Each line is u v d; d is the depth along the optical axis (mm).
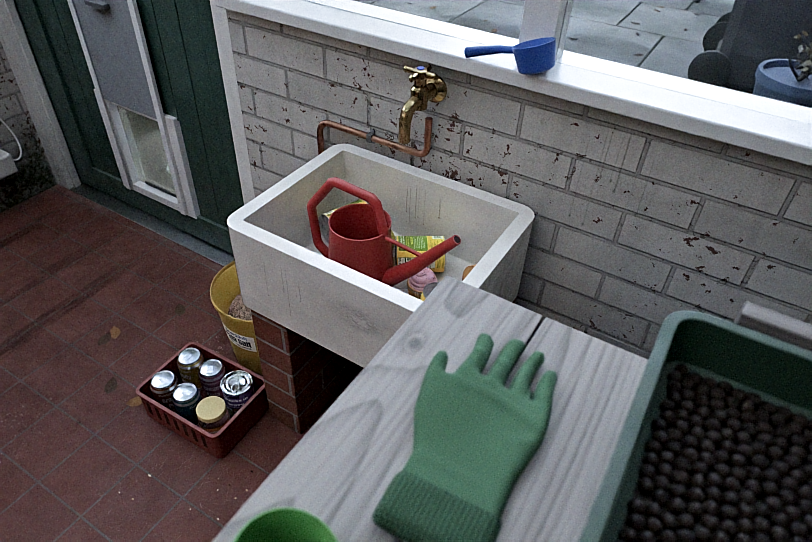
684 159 991
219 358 1564
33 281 1905
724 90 995
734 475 411
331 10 1244
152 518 1336
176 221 2091
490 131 1160
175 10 1532
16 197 2202
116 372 1641
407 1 4115
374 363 546
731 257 1039
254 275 1151
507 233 1113
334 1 1288
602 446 487
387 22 1198
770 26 2870
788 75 2627
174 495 1378
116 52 1725
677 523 384
